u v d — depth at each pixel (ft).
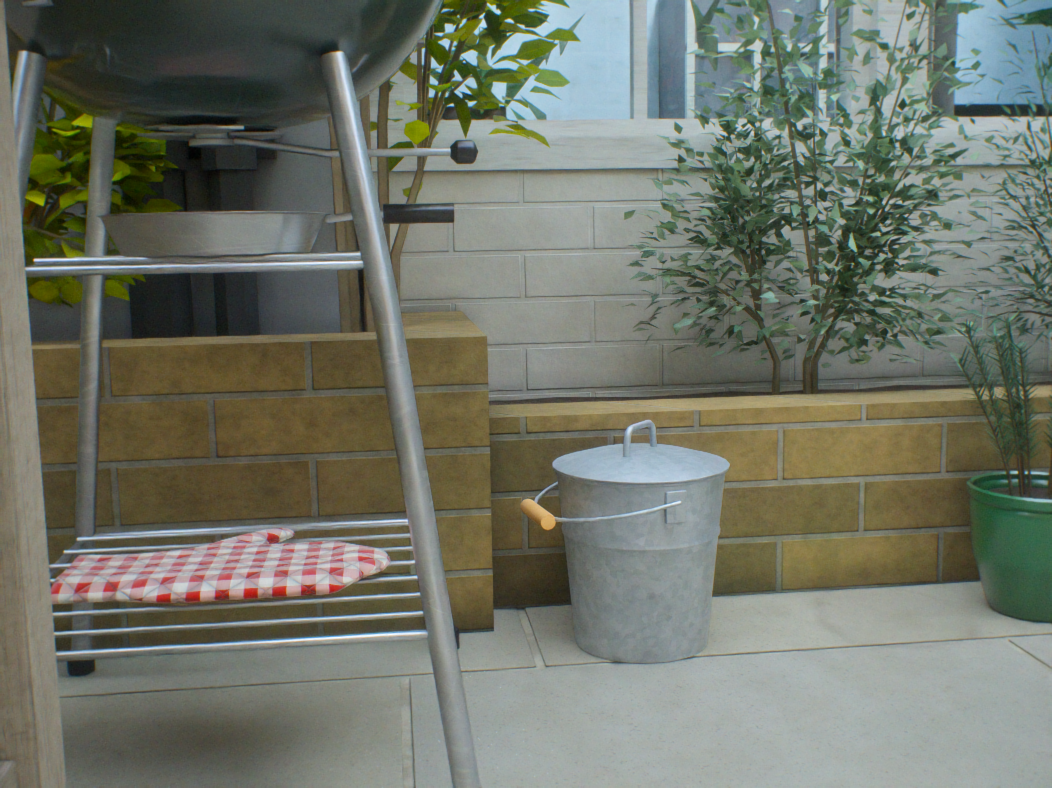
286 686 3.950
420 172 4.797
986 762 3.296
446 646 2.912
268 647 2.885
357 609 4.385
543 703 3.770
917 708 3.677
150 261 3.111
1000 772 3.234
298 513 4.305
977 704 3.700
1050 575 4.351
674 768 3.294
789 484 4.812
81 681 4.034
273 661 4.193
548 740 3.493
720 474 4.081
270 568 3.265
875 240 5.268
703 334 6.027
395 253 4.835
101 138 3.590
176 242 3.042
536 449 4.655
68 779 3.292
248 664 4.168
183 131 3.153
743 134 5.635
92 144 3.604
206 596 3.118
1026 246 6.184
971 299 6.187
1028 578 4.390
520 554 4.708
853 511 4.865
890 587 4.930
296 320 5.754
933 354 6.203
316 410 4.260
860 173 5.375
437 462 4.345
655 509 3.902
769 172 5.487
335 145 4.731
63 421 4.151
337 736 3.545
